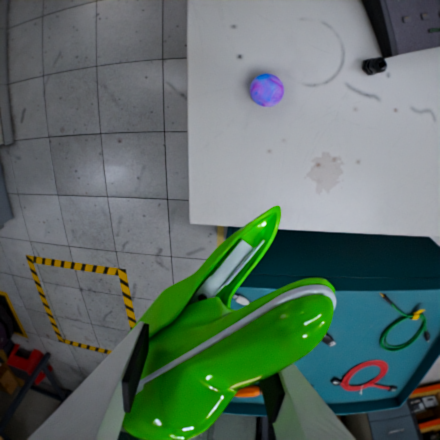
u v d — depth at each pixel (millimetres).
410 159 293
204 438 1451
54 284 1562
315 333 60
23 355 2053
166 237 1312
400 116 275
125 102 1077
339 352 456
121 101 1077
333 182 320
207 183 341
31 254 1492
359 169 308
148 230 1309
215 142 319
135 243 1349
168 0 889
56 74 1050
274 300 66
